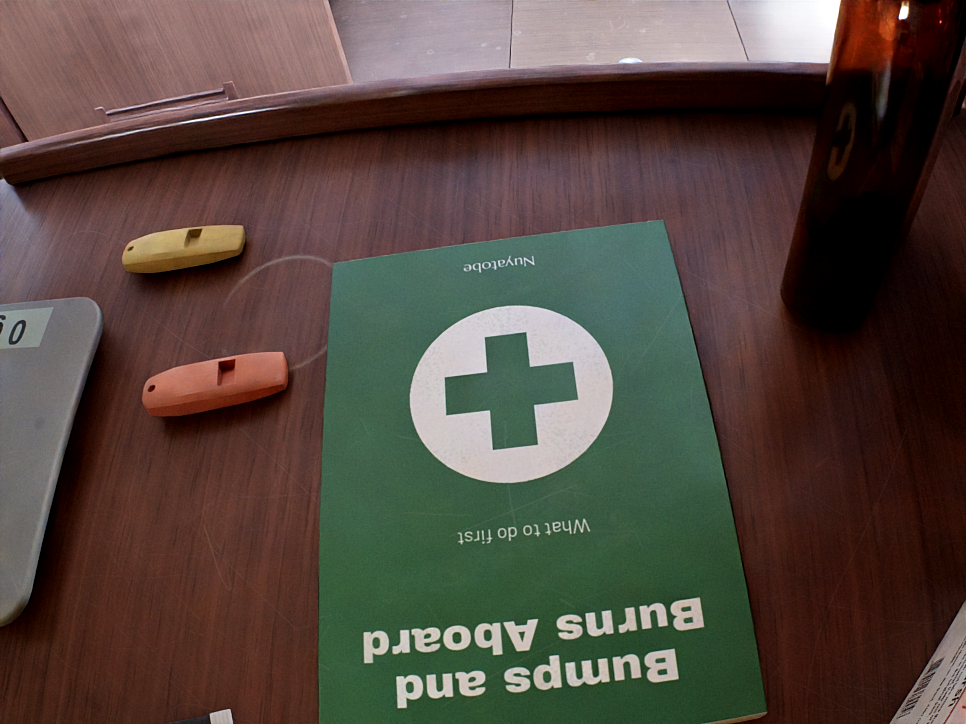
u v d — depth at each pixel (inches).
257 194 15.78
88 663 10.58
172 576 11.32
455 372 12.18
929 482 10.63
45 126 59.87
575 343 12.20
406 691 9.56
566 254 13.19
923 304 12.36
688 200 14.23
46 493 11.60
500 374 12.06
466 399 11.89
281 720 9.93
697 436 11.08
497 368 12.13
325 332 13.56
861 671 9.30
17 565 10.88
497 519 10.78
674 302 12.40
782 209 13.87
